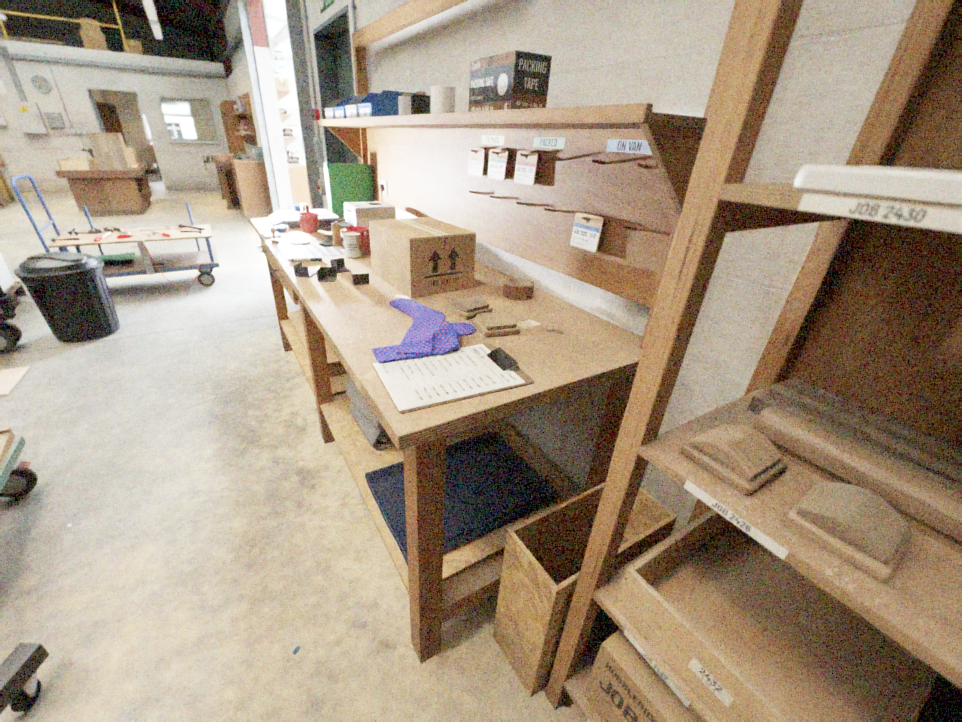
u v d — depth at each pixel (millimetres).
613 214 1151
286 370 2697
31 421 2134
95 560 1471
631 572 782
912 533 520
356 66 2432
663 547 834
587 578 879
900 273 706
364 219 2167
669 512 1133
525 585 1039
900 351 727
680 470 629
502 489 1505
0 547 1499
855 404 758
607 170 1137
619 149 1091
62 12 11036
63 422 2138
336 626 1309
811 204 418
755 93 444
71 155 8966
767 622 816
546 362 1028
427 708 1130
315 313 1245
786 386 829
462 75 1698
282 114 6412
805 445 629
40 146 8676
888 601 456
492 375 951
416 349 1037
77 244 3370
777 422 661
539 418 1748
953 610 449
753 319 943
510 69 1079
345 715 1109
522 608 1081
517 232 1531
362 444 1722
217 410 2285
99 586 1389
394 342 1092
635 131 1041
